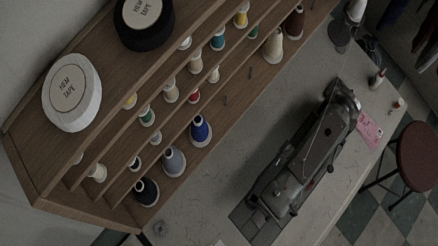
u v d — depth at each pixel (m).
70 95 0.355
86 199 0.555
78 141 0.368
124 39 0.378
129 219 0.814
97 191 0.592
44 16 0.339
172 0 0.414
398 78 2.222
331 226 1.237
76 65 0.364
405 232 1.937
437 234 1.918
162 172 0.905
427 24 1.200
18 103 0.383
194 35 0.547
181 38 0.402
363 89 1.382
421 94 2.058
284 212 1.025
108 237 1.080
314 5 1.038
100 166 0.580
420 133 1.543
